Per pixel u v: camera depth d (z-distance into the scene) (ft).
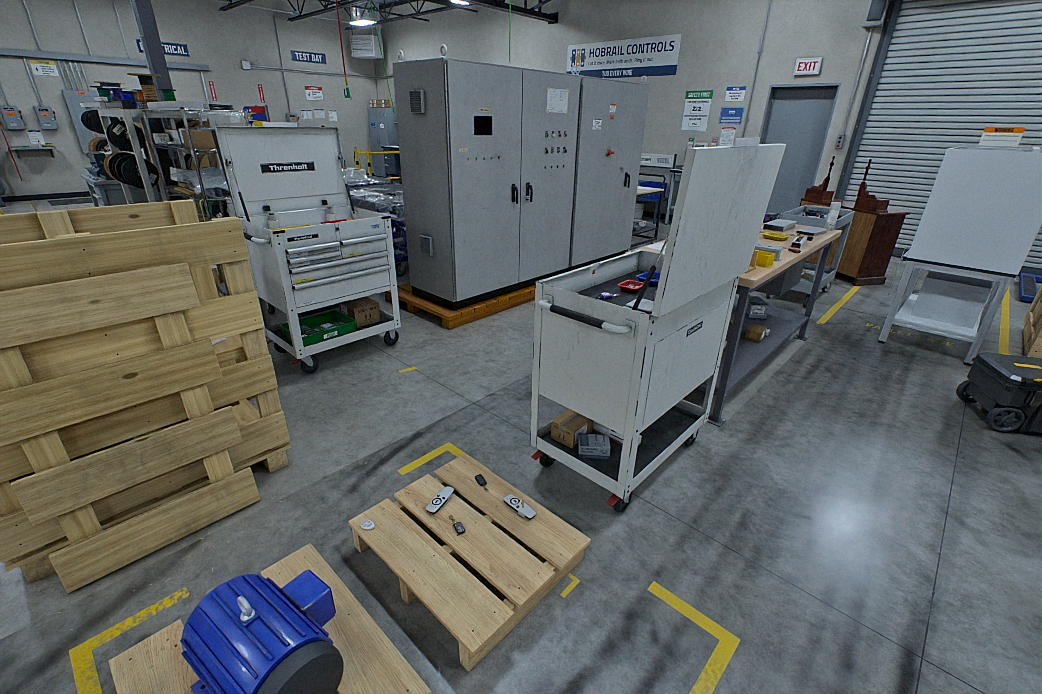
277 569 5.491
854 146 21.169
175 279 5.734
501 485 6.832
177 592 5.651
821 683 4.872
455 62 10.646
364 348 11.743
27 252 4.859
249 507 6.901
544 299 6.409
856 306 15.247
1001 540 6.626
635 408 5.906
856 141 21.070
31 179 29.905
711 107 24.954
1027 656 5.165
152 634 5.191
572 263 16.194
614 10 26.929
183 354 5.945
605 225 16.950
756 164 5.765
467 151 11.619
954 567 6.200
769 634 5.331
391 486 7.355
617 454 7.318
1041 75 17.022
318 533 6.496
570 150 14.364
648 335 5.489
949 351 12.276
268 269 9.717
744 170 5.557
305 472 7.605
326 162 11.129
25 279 4.907
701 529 6.697
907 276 11.860
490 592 5.278
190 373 6.040
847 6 20.160
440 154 11.505
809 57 21.542
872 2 18.904
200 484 6.828
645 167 28.411
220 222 6.021
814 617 5.527
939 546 6.508
